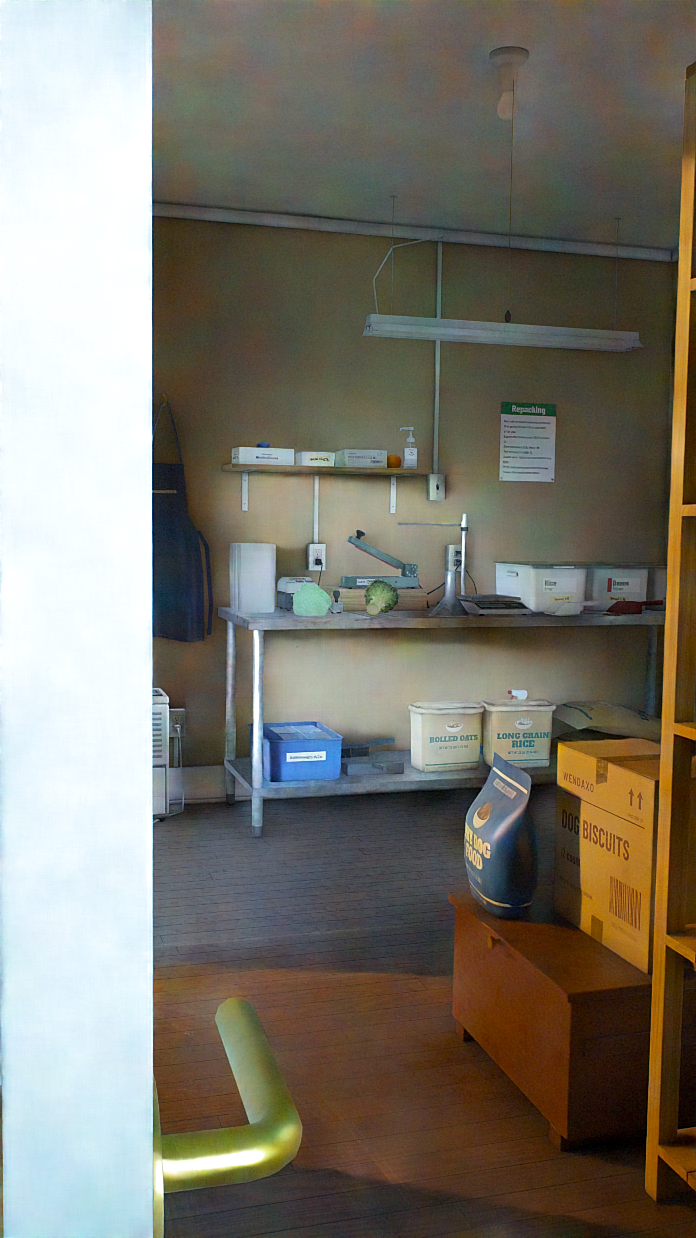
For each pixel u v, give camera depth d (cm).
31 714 30.0
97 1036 31.2
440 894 383.0
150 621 30.7
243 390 497.1
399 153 412.3
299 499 508.2
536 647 547.2
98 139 29.3
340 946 334.2
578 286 537.7
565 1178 216.1
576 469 545.4
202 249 487.1
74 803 30.5
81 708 30.4
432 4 294.8
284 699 513.9
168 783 469.8
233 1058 45.4
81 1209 31.5
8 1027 30.6
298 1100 244.2
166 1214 203.2
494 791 272.6
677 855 204.0
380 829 464.5
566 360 539.2
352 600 484.1
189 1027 278.9
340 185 451.9
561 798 261.3
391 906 370.2
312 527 511.0
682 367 197.7
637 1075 226.0
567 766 258.5
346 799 515.0
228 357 494.1
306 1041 272.2
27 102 28.8
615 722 502.5
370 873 405.2
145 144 29.6
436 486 522.1
